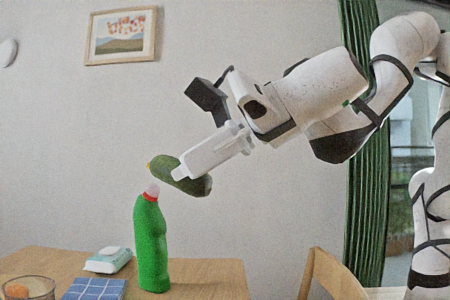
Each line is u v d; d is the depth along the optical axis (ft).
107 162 3.842
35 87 3.794
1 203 3.783
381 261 3.488
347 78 1.230
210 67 3.878
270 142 1.371
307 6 3.914
